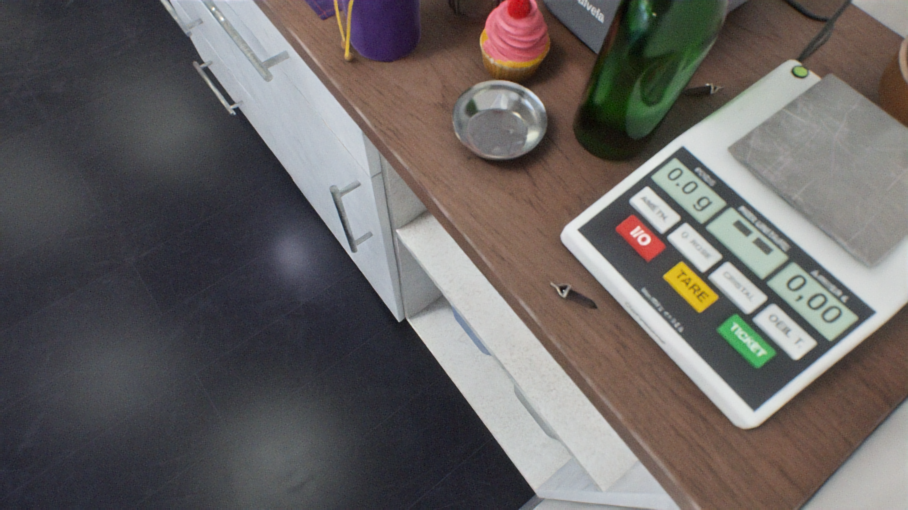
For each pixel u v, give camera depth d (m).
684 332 0.376
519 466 1.098
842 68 0.517
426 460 1.199
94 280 1.359
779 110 0.416
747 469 0.365
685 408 0.380
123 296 1.343
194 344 1.296
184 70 1.651
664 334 0.380
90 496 1.158
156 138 1.543
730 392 0.362
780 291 0.374
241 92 1.229
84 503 1.152
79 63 1.649
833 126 0.410
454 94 0.495
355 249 0.864
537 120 0.471
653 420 0.376
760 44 0.528
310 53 0.511
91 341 1.295
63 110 1.574
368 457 1.199
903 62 0.446
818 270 0.375
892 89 0.456
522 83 0.502
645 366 0.392
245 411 1.234
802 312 0.368
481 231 0.435
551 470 1.097
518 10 0.444
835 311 0.365
